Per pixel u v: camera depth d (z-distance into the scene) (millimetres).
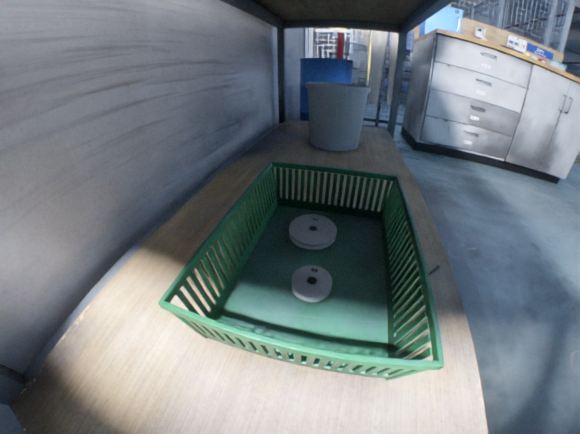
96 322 251
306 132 1075
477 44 904
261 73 1024
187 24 465
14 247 190
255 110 1049
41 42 165
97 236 360
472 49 936
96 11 226
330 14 805
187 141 613
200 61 572
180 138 580
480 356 348
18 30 126
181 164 607
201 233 443
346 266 366
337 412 184
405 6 559
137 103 404
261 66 1005
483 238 688
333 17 853
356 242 415
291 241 420
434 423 154
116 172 391
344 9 711
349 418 177
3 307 162
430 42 1063
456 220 788
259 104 1081
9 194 179
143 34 350
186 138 606
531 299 435
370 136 1047
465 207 869
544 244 620
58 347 198
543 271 509
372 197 454
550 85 814
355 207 475
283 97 1220
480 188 1032
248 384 213
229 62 727
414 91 1485
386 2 559
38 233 232
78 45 226
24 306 197
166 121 510
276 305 305
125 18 290
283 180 488
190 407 181
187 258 384
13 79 147
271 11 770
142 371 207
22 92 166
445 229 743
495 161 1327
